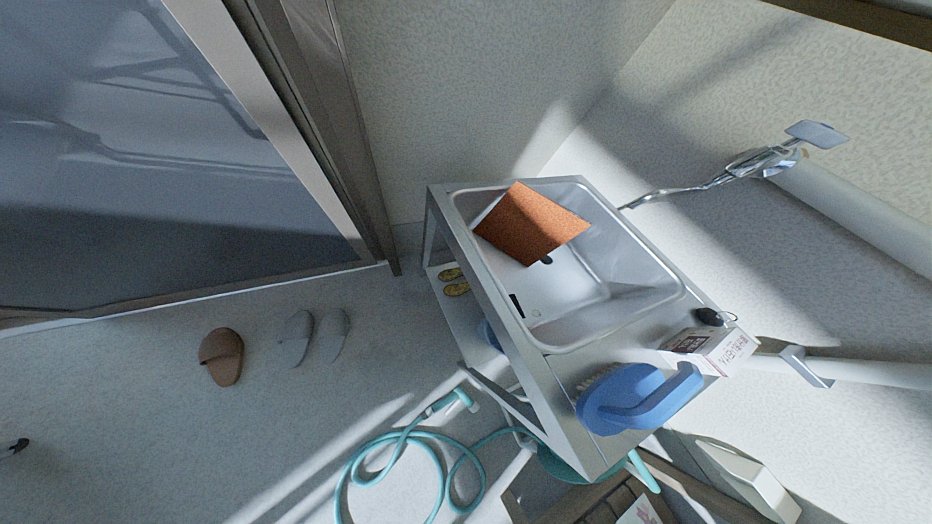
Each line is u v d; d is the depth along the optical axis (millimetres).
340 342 822
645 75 408
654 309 357
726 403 463
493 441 774
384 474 651
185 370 702
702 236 410
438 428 761
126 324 732
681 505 644
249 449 639
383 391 784
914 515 304
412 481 676
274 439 661
